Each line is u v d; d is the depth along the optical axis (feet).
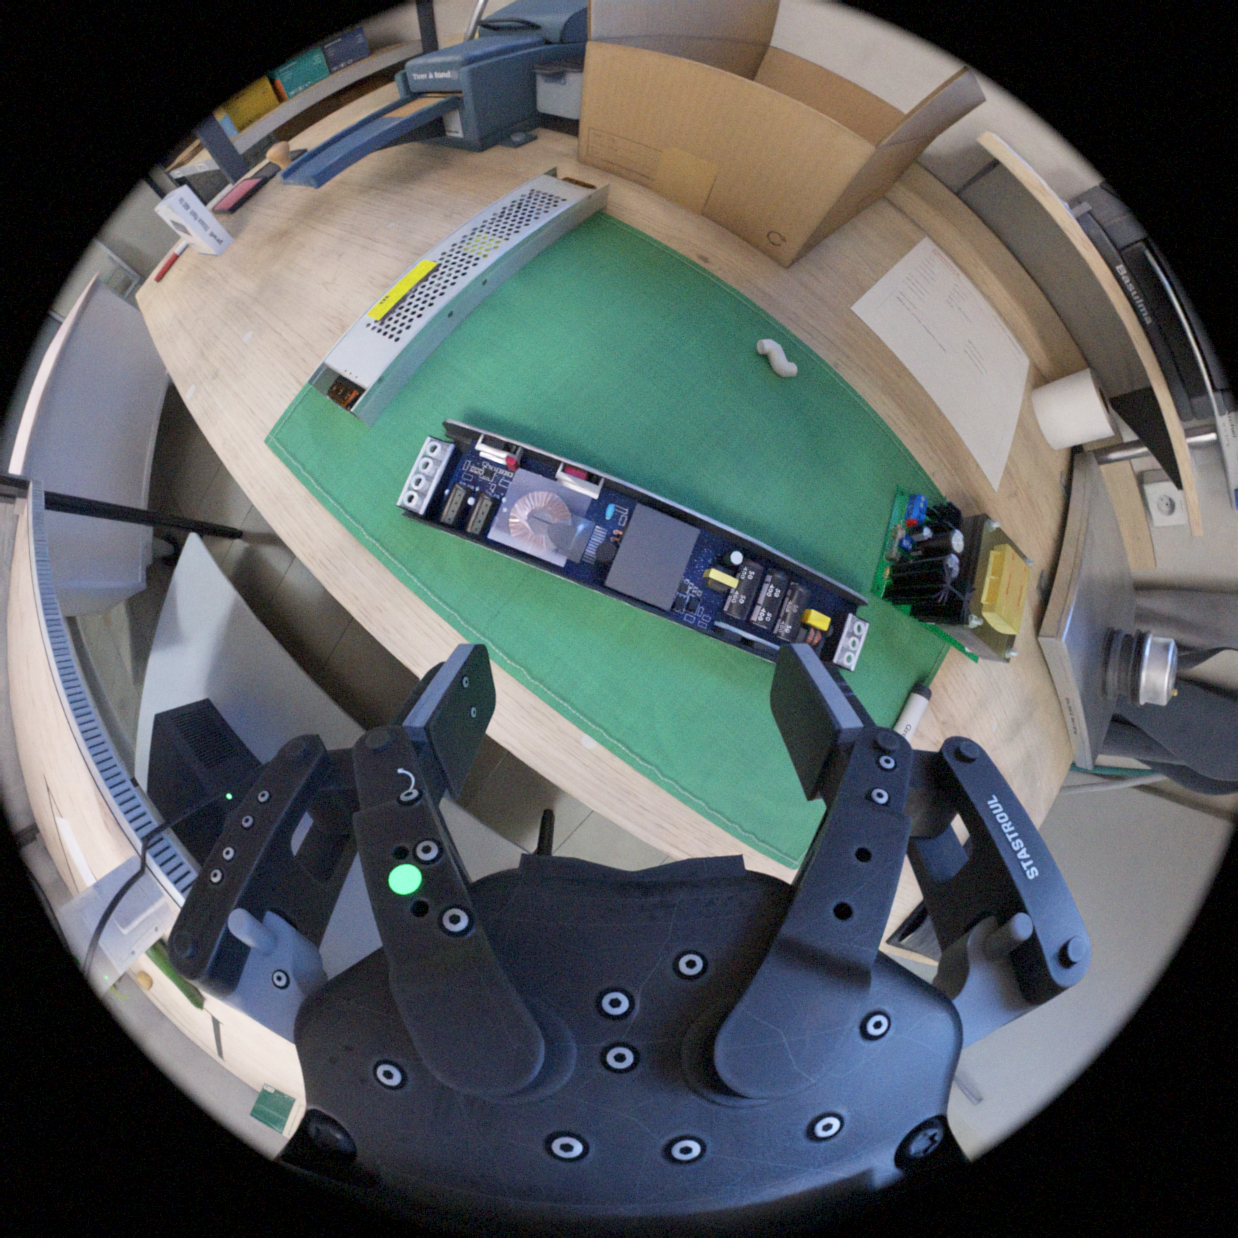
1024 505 0.873
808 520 0.769
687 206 0.708
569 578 0.649
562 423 0.710
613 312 0.709
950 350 0.820
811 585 0.756
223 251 0.520
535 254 0.674
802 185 0.475
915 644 0.814
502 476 0.686
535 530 0.696
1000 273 0.701
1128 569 0.840
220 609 2.497
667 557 0.675
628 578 0.669
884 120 0.385
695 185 0.624
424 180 0.626
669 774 0.759
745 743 0.772
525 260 0.667
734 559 0.697
